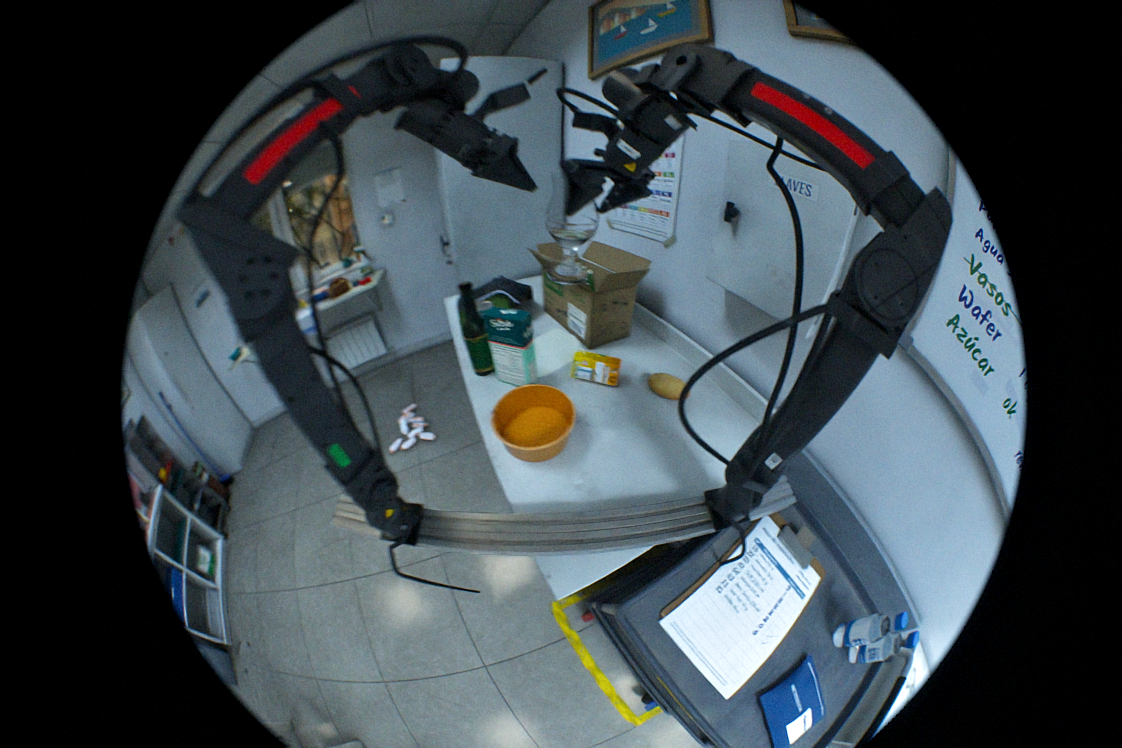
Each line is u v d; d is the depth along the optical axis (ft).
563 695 1.893
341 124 0.205
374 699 1.117
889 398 0.704
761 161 0.726
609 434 1.596
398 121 0.388
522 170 0.746
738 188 0.948
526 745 1.149
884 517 0.711
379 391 5.999
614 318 2.136
